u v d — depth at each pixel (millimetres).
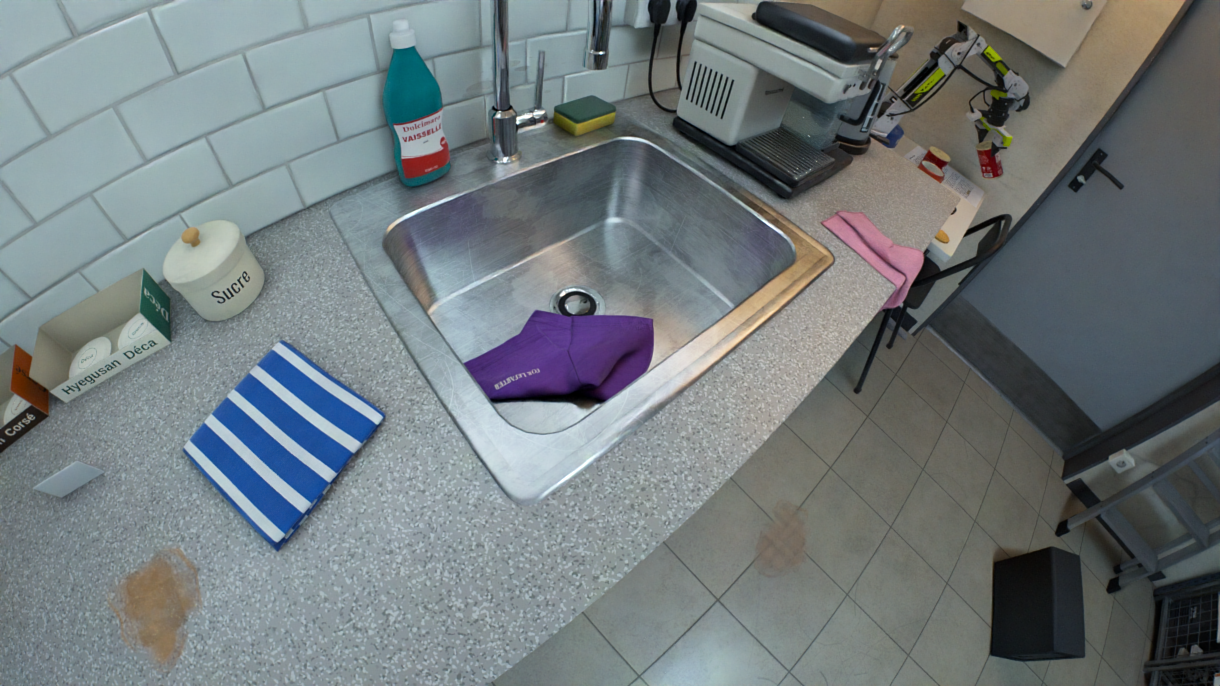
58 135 235
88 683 167
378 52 443
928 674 930
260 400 344
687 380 423
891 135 1196
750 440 395
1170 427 920
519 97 638
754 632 1013
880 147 856
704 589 1079
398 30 399
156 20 249
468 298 671
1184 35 564
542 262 735
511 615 284
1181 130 691
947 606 1058
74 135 247
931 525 1228
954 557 1159
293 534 290
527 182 629
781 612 1049
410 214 528
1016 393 1558
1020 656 878
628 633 993
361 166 538
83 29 201
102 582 219
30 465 249
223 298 379
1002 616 983
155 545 253
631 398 406
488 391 560
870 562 1147
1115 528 1006
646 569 1101
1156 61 667
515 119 570
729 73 587
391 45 412
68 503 245
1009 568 1057
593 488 353
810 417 1447
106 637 195
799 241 583
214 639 225
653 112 775
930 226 681
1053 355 1358
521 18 535
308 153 471
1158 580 1029
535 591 297
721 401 417
